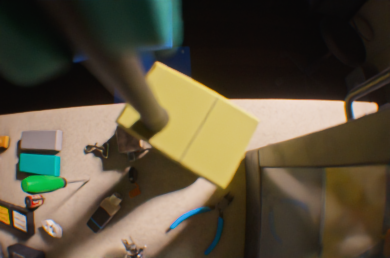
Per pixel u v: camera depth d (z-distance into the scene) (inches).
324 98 44.22
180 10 52.67
